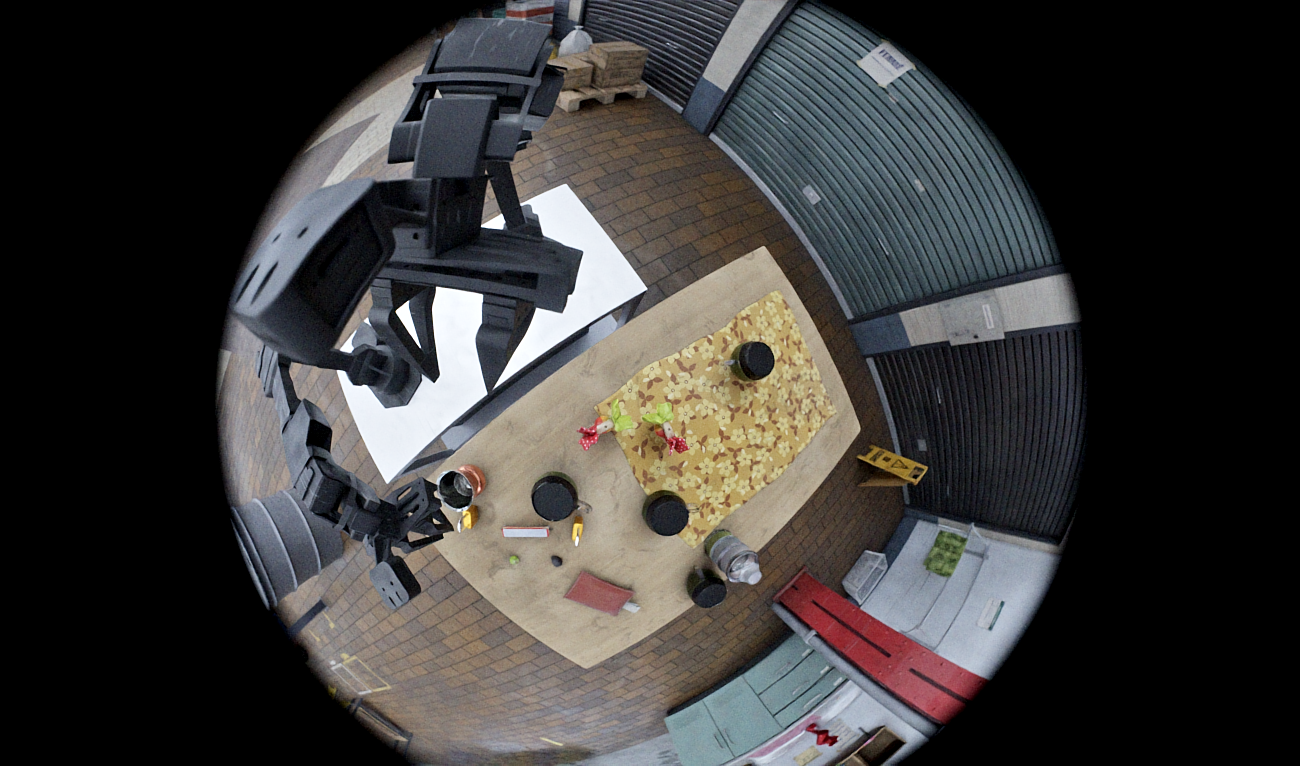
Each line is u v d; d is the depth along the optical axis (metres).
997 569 0.685
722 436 0.622
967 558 1.088
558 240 0.642
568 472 0.537
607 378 0.559
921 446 1.678
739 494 0.633
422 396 0.551
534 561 0.512
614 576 0.556
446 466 0.468
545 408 0.527
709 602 0.527
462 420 0.926
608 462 0.558
